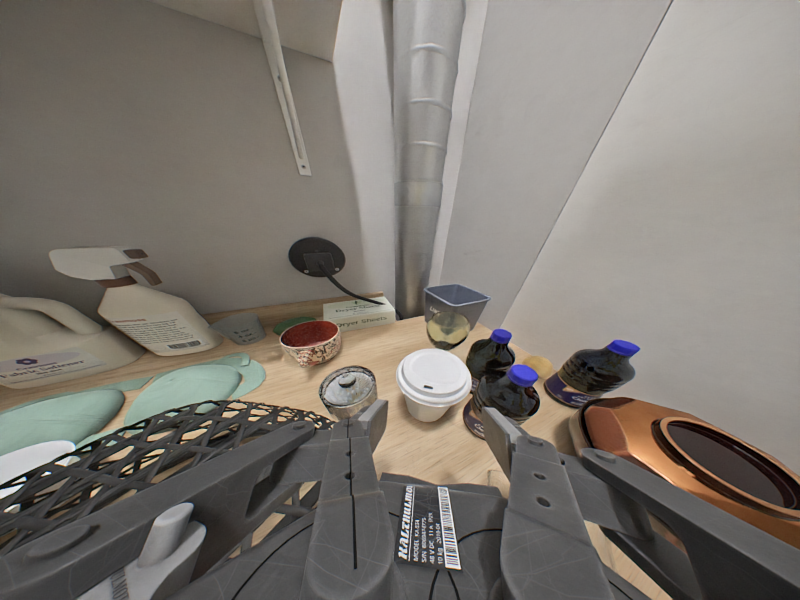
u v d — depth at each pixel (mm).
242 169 308
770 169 155
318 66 275
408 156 325
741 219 170
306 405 278
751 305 176
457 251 526
